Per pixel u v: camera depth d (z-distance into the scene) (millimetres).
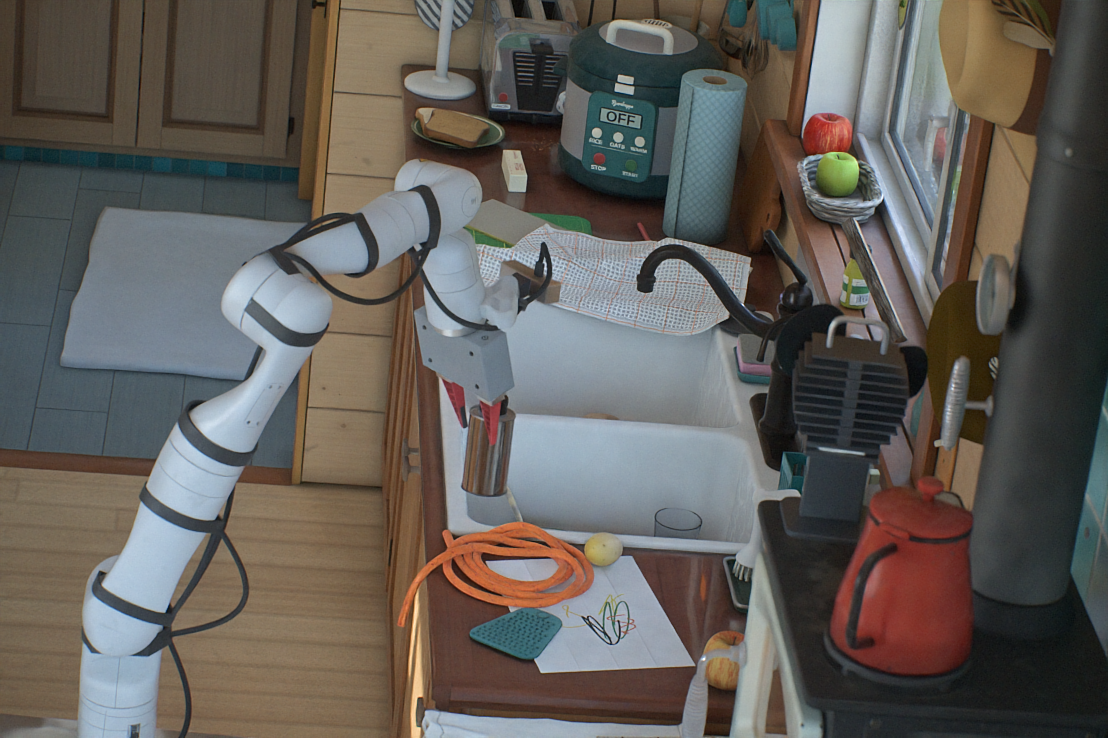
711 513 4854
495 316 3855
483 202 5550
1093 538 3238
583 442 4800
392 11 6131
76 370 6896
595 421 4804
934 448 4131
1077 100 2769
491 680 4101
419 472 5114
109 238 7504
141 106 7858
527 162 5771
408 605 4346
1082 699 2875
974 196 3988
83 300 7173
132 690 3739
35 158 7932
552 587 4341
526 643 4180
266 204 7856
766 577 3109
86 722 3766
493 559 4397
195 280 7365
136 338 7046
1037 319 2854
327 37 6142
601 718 4127
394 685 5555
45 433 6610
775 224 5397
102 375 6887
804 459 4537
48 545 6190
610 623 4269
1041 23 3542
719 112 5404
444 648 4162
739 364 5010
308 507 6450
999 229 3890
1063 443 2894
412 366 5616
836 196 5078
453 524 4455
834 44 5262
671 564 4440
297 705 5757
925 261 4848
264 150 7927
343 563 6255
